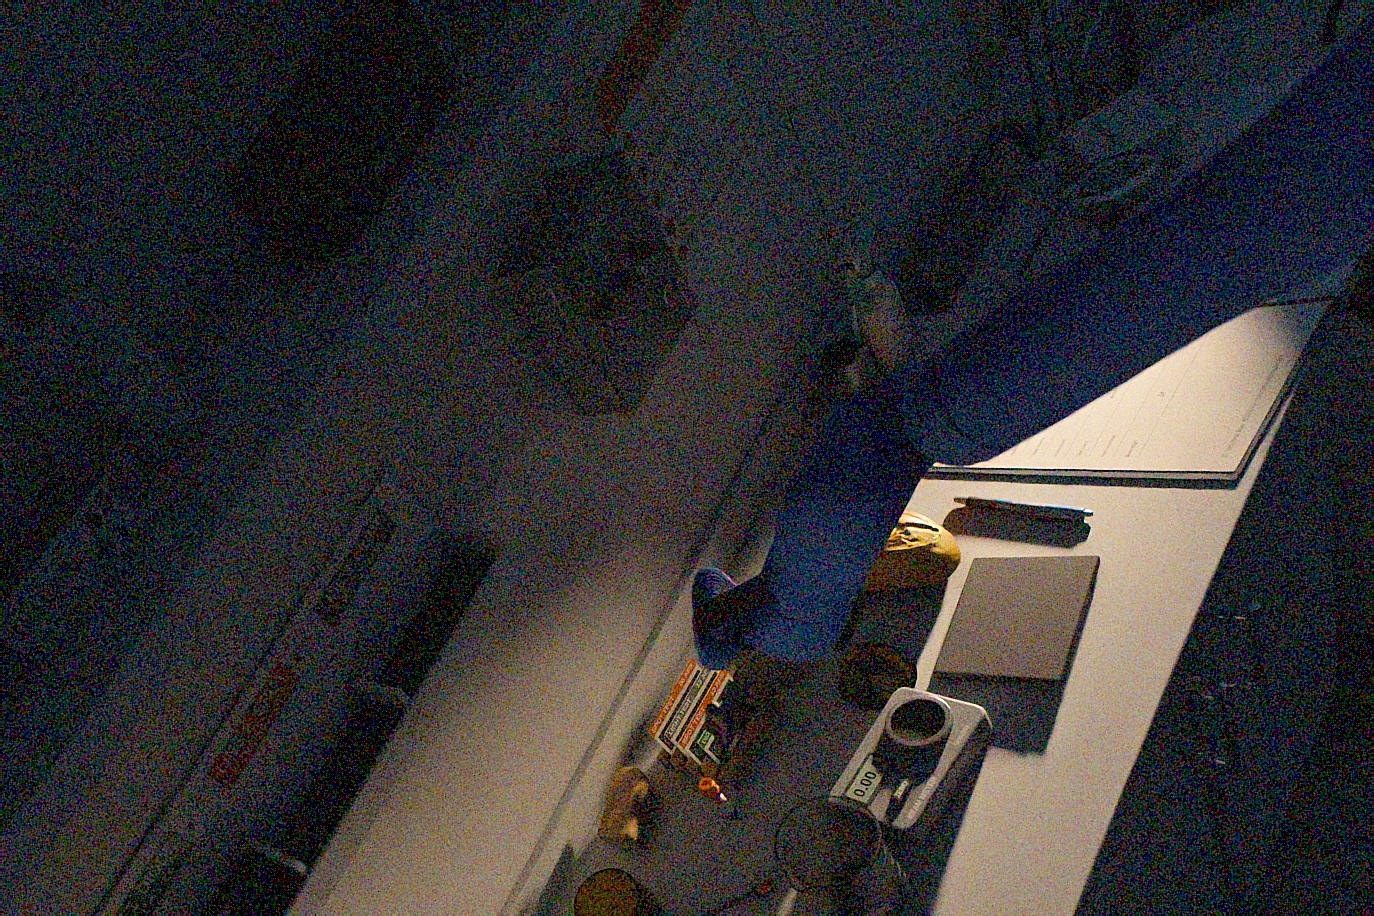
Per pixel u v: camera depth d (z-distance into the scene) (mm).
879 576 1089
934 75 1433
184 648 579
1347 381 1224
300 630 885
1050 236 1420
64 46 691
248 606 855
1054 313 484
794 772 1083
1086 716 940
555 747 1157
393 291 633
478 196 664
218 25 757
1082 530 1042
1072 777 918
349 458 898
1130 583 984
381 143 692
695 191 1143
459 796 1066
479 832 1097
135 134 730
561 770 1171
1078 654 975
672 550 1239
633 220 977
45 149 693
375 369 634
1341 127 378
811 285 1333
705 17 1102
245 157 704
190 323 779
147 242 748
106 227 727
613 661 1200
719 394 1245
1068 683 966
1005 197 1643
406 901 1041
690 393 1206
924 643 1076
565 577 1117
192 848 851
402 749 879
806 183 1284
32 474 721
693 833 1116
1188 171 1343
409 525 946
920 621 1093
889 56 1351
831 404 1336
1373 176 378
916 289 1451
